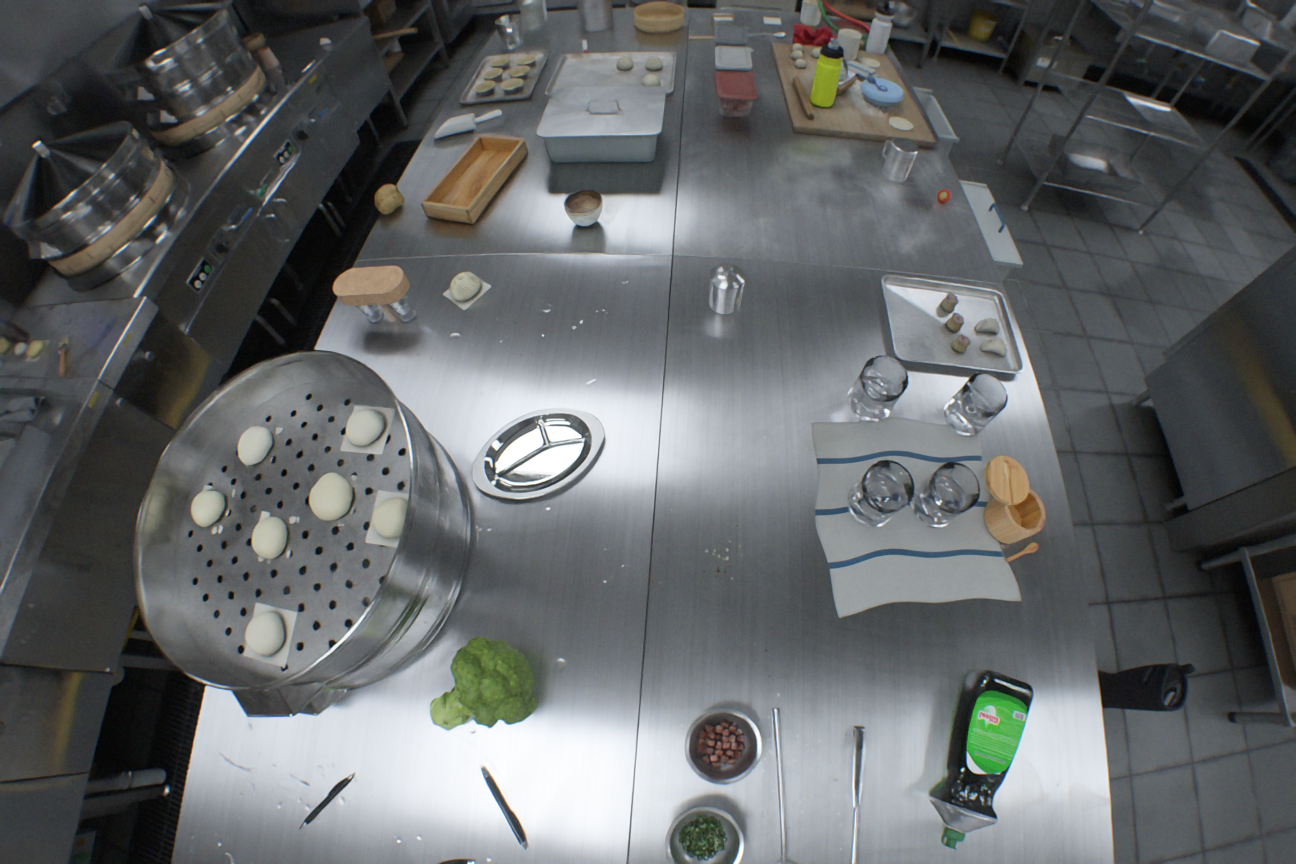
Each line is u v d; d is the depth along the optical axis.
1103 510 1.592
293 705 0.544
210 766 0.640
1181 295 2.087
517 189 1.242
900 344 0.986
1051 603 0.741
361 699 0.709
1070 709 0.657
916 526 0.819
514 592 0.793
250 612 0.631
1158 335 1.963
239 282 1.603
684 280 1.076
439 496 0.718
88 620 0.995
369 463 0.741
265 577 0.656
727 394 0.947
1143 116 1.805
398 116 2.721
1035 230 2.278
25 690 0.797
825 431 0.906
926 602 0.759
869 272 1.081
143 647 1.431
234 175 1.487
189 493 0.719
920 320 1.014
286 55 1.900
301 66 1.803
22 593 0.813
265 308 2.168
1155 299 2.070
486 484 0.863
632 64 1.517
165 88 1.289
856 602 0.767
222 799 0.617
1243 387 1.229
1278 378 1.100
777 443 0.900
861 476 0.865
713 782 0.620
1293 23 2.331
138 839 1.129
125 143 1.108
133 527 1.167
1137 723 1.240
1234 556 1.293
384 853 0.599
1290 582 1.117
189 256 1.372
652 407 0.939
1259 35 2.395
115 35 1.360
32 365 1.079
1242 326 1.228
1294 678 1.035
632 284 1.075
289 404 0.795
